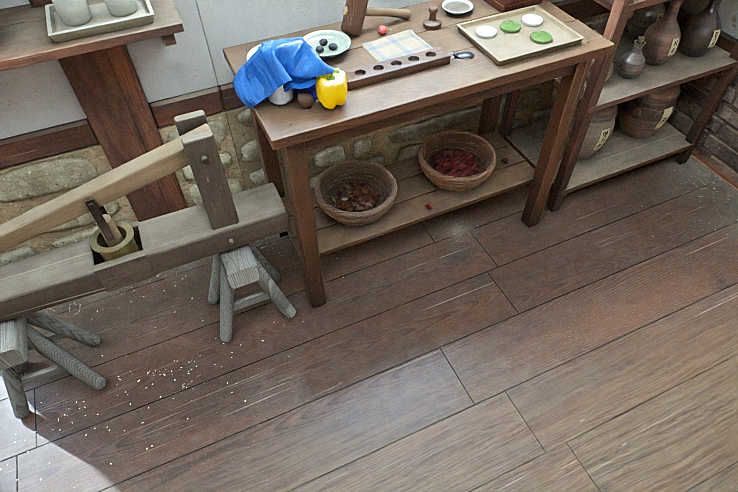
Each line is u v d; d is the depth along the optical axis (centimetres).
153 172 135.2
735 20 210.3
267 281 176.3
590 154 225.1
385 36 164.1
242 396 172.3
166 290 200.8
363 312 192.9
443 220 222.4
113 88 159.6
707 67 201.1
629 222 220.0
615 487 152.3
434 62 150.5
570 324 188.2
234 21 163.6
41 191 173.0
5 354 140.4
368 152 223.7
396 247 213.0
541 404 169.0
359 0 155.6
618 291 197.3
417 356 180.9
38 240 186.7
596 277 201.7
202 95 174.5
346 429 164.6
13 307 141.4
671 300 194.3
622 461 157.0
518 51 155.3
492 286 199.7
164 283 203.0
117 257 146.7
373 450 160.3
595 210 224.9
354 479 154.9
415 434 163.3
